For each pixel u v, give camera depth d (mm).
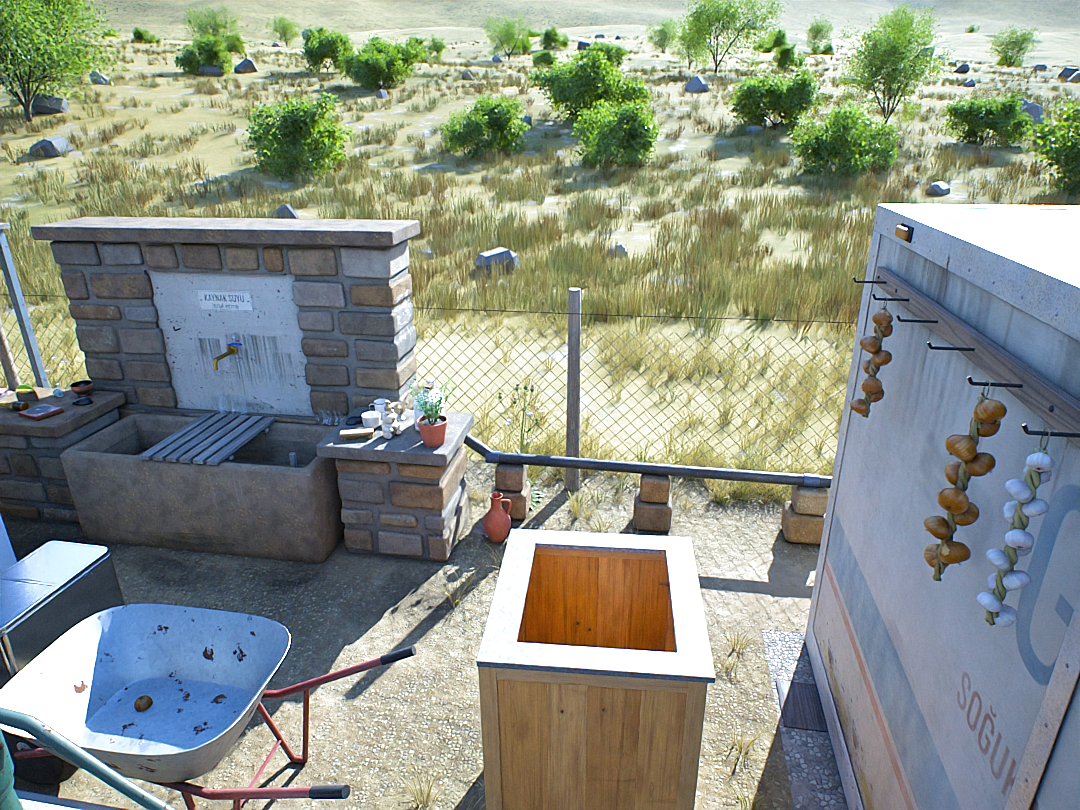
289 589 3568
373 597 3501
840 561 2706
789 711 2792
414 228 3905
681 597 2063
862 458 2494
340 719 2786
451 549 3813
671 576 2158
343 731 2731
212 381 4223
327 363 4015
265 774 2553
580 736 1920
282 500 3650
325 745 2670
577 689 1857
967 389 1694
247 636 2447
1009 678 1423
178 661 2498
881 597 2224
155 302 4086
